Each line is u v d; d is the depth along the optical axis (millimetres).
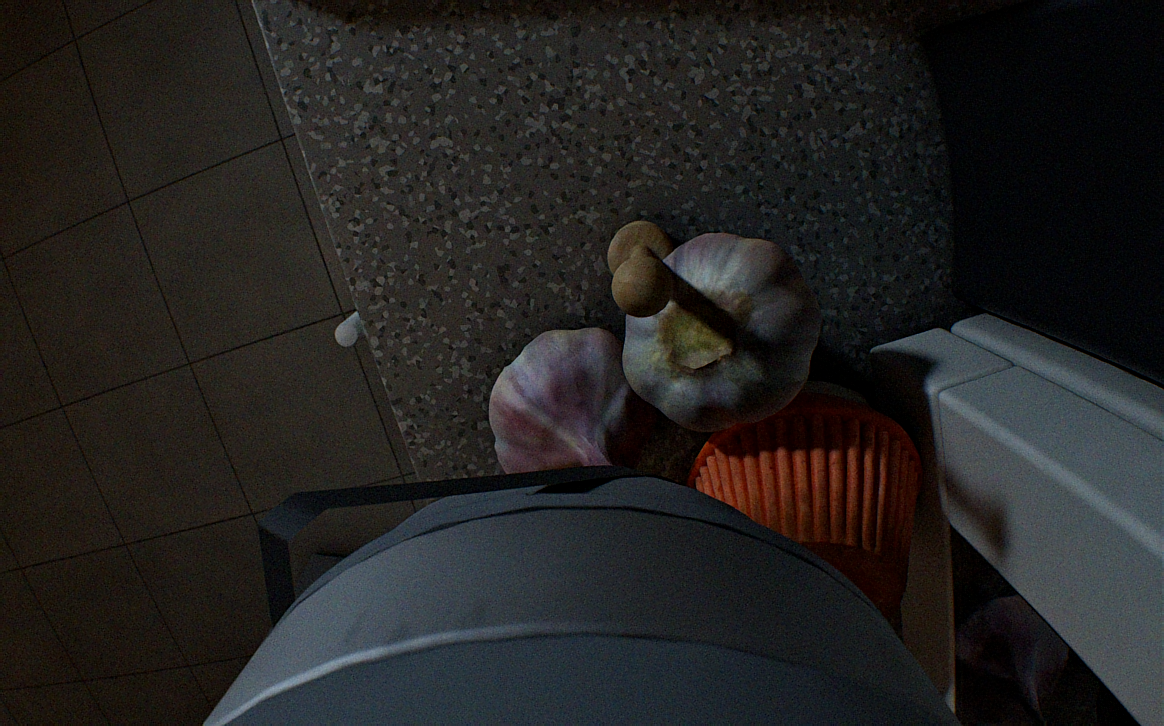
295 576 1351
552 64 232
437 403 266
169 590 1390
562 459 223
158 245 1202
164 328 1241
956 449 180
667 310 196
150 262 1211
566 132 237
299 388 1248
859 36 219
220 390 1262
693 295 191
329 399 1248
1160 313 133
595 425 219
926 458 203
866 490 187
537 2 227
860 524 182
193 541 1352
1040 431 147
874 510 186
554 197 243
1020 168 183
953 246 231
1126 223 141
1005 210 195
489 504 65
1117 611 113
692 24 224
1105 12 125
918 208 232
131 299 1232
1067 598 133
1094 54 135
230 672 1432
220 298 1217
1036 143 172
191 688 1456
